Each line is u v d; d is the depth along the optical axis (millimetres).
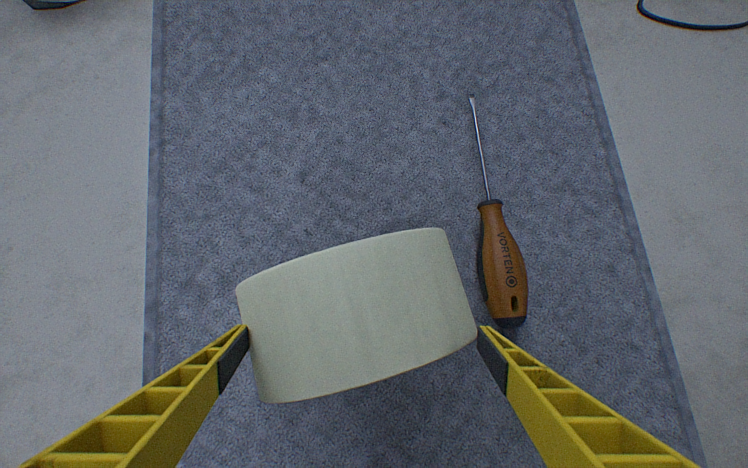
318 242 307
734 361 297
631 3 377
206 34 350
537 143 333
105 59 346
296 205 314
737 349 300
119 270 302
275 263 302
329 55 349
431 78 346
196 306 293
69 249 305
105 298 296
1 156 322
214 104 334
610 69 358
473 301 299
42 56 345
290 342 143
